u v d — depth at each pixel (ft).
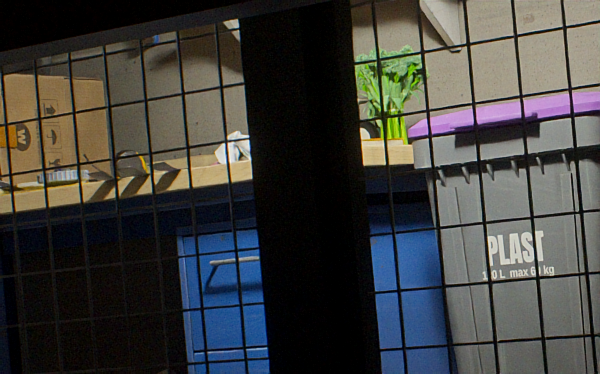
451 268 11.675
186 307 12.555
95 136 15.123
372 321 5.324
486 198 11.487
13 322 16.226
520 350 11.430
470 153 11.460
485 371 11.588
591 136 10.987
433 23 13.627
